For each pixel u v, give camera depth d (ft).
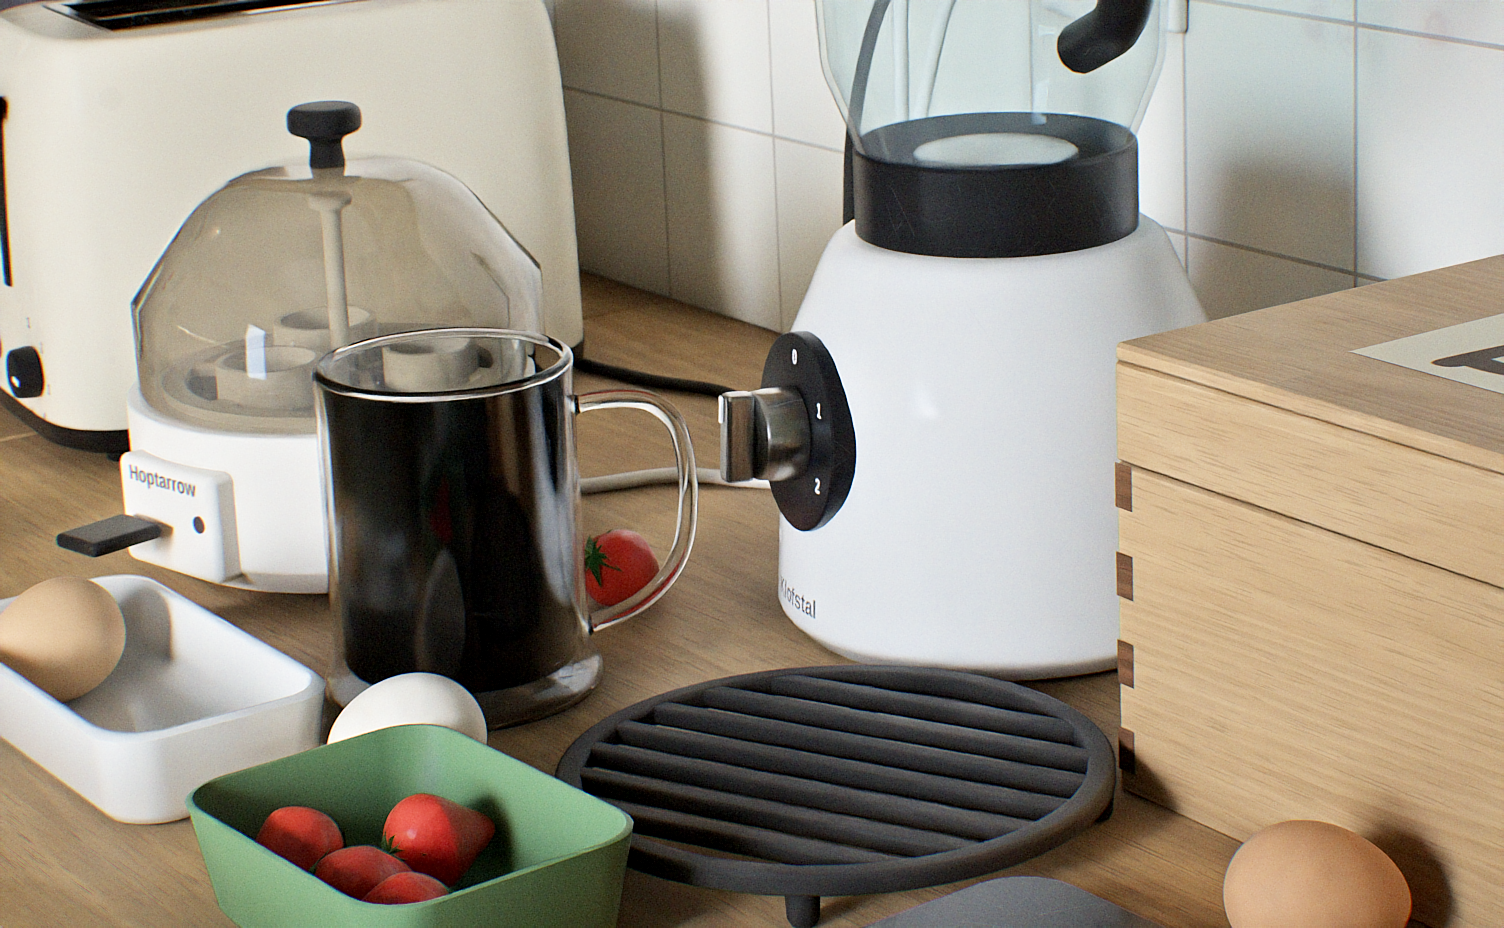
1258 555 3.302
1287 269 4.447
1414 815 3.176
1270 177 4.441
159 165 4.813
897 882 3.232
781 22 5.310
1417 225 4.231
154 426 4.269
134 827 3.567
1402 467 3.106
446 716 3.519
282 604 4.262
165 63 4.797
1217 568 3.359
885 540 3.838
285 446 4.169
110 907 3.365
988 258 3.811
